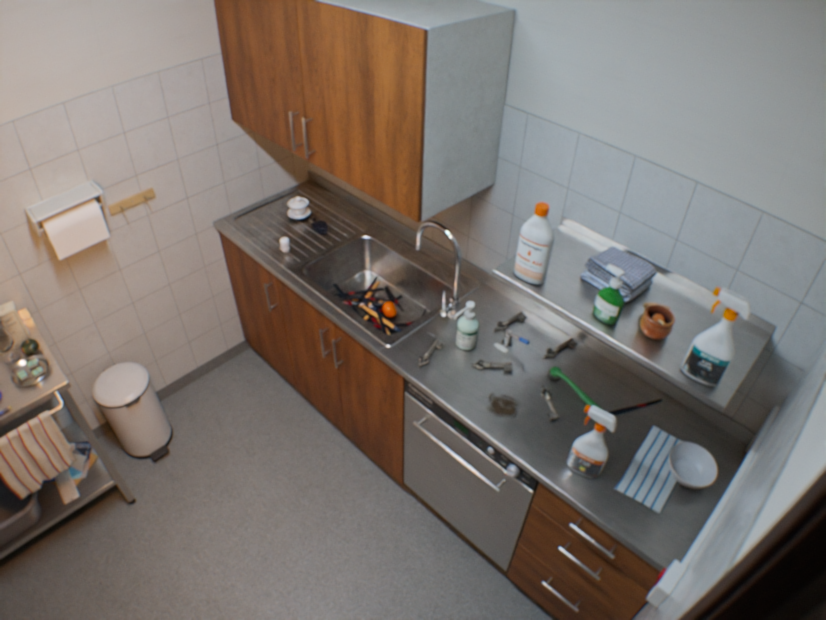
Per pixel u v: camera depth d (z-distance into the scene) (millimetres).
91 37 1853
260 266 2525
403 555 2390
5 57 1663
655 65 1450
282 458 2738
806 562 426
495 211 2143
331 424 2903
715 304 1289
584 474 1676
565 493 1643
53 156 1962
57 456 1977
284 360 2876
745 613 506
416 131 1654
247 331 3099
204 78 2270
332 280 2579
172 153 2338
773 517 651
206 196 2575
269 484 2626
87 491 2295
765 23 1198
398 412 2209
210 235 2700
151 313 2659
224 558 2337
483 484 1997
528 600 2249
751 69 1276
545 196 1938
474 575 2329
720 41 1296
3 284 2037
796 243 1389
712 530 1246
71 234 2036
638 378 1991
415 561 2371
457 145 1801
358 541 2431
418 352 2061
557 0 1556
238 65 2202
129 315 2569
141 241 2434
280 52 1953
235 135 2526
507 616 2197
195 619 2127
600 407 1873
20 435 1811
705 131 1439
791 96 1237
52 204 1984
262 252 2487
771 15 1179
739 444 1776
